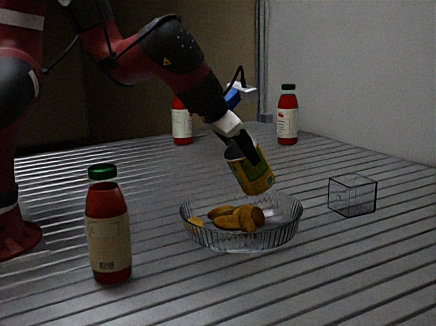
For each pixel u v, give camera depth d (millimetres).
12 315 810
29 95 937
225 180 1421
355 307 801
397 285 861
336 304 810
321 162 1558
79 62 4815
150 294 853
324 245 1013
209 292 855
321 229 1086
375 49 1584
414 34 1451
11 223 989
